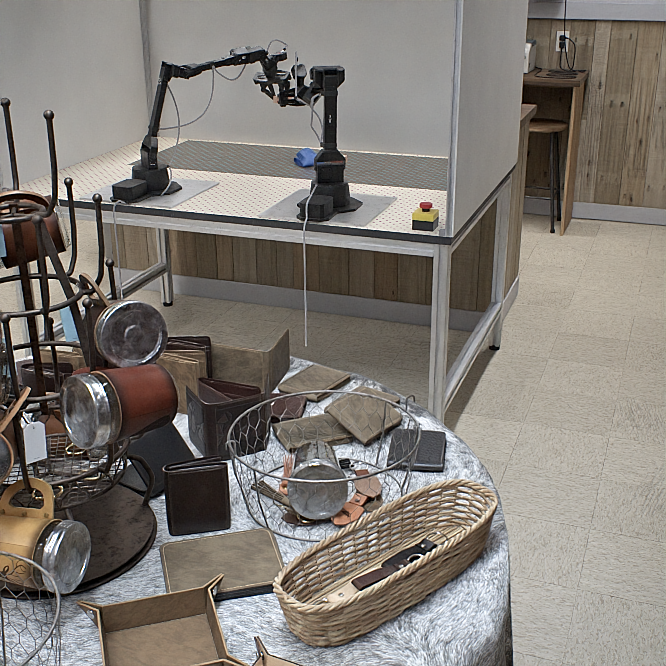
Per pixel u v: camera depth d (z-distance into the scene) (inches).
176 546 52.37
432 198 130.49
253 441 62.40
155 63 166.20
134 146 163.57
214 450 61.40
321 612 44.08
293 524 55.29
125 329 47.34
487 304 166.72
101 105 155.71
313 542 53.65
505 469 126.00
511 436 134.27
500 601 48.93
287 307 180.57
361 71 154.13
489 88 122.72
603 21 217.87
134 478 58.93
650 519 115.14
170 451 59.46
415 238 115.49
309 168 147.38
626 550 109.41
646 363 156.64
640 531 112.86
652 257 207.41
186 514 53.77
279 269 178.54
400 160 152.16
